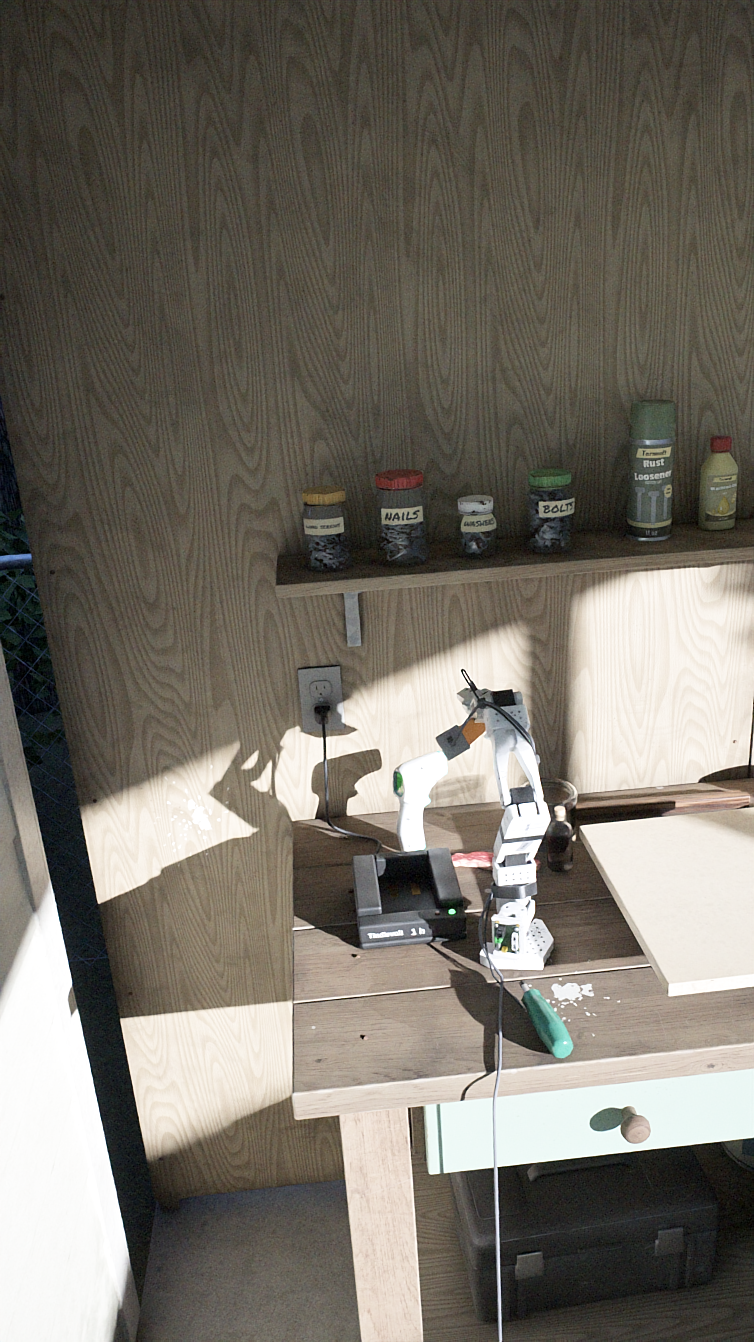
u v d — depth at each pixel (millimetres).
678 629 1690
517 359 1512
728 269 1491
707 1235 1591
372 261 1447
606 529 1609
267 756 1710
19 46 1319
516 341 1503
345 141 1389
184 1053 1916
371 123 1384
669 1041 1203
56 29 1315
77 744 1674
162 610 1604
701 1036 1208
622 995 1284
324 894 1535
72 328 1445
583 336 1508
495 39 1361
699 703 1742
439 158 1407
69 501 1532
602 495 1597
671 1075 1198
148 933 1815
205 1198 2087
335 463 1545
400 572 1449
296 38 1341
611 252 1469
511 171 1420
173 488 1538
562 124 1404
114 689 1645
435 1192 1831
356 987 1331
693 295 1500
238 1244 1982
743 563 1658
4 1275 1210
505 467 1568
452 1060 1196
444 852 1531
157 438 1510
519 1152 1259
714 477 1527
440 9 1343
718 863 1436
